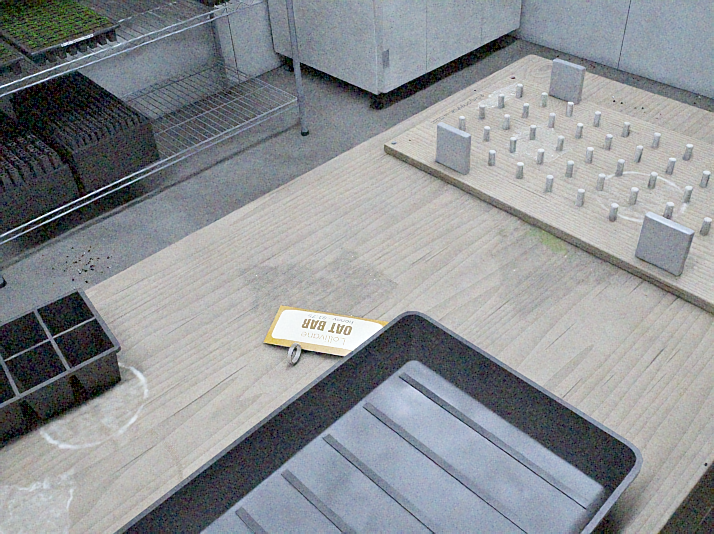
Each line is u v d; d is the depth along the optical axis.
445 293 0.871
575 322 0.819
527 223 0.971
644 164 1.039
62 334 0.772
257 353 0.811
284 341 0.809
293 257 0.943
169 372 0.796
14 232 2.405
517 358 0.782
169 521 0.611
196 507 0.628
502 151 1.090
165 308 0.880
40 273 2.222
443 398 0.742
